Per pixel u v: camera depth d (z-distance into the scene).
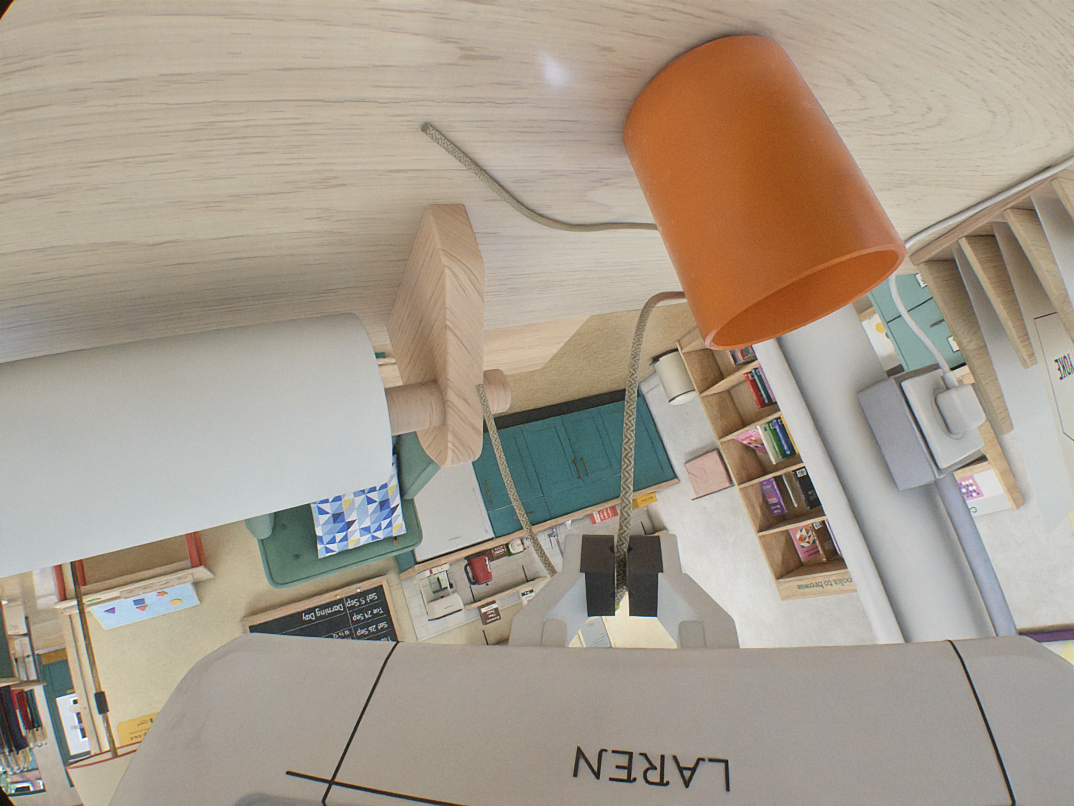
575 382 4.246
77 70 0.127
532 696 0.116
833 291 0.238
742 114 0.190
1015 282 0.503
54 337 0.223
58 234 0.174
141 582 3.079
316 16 0.142
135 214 0.182
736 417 4.077
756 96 0.190
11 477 0.163
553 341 1.885
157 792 0.094
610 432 4.745
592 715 0.111
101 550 0.195
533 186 0.251
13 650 5.210
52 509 0.172
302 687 0.120
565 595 0.150
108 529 0.186
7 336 0.208
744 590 4.417
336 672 0.123
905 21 0.219
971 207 0.482
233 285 0.241
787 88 0.193
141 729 3.232
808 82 0.242
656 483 4.754
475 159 0.221
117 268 0.202
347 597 4.030
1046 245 0.492
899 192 0.398
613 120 0.227
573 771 0.102
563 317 0.410
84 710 3.113
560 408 4.696
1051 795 0.085
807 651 0.121
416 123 0.193
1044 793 0.086
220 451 0.197
